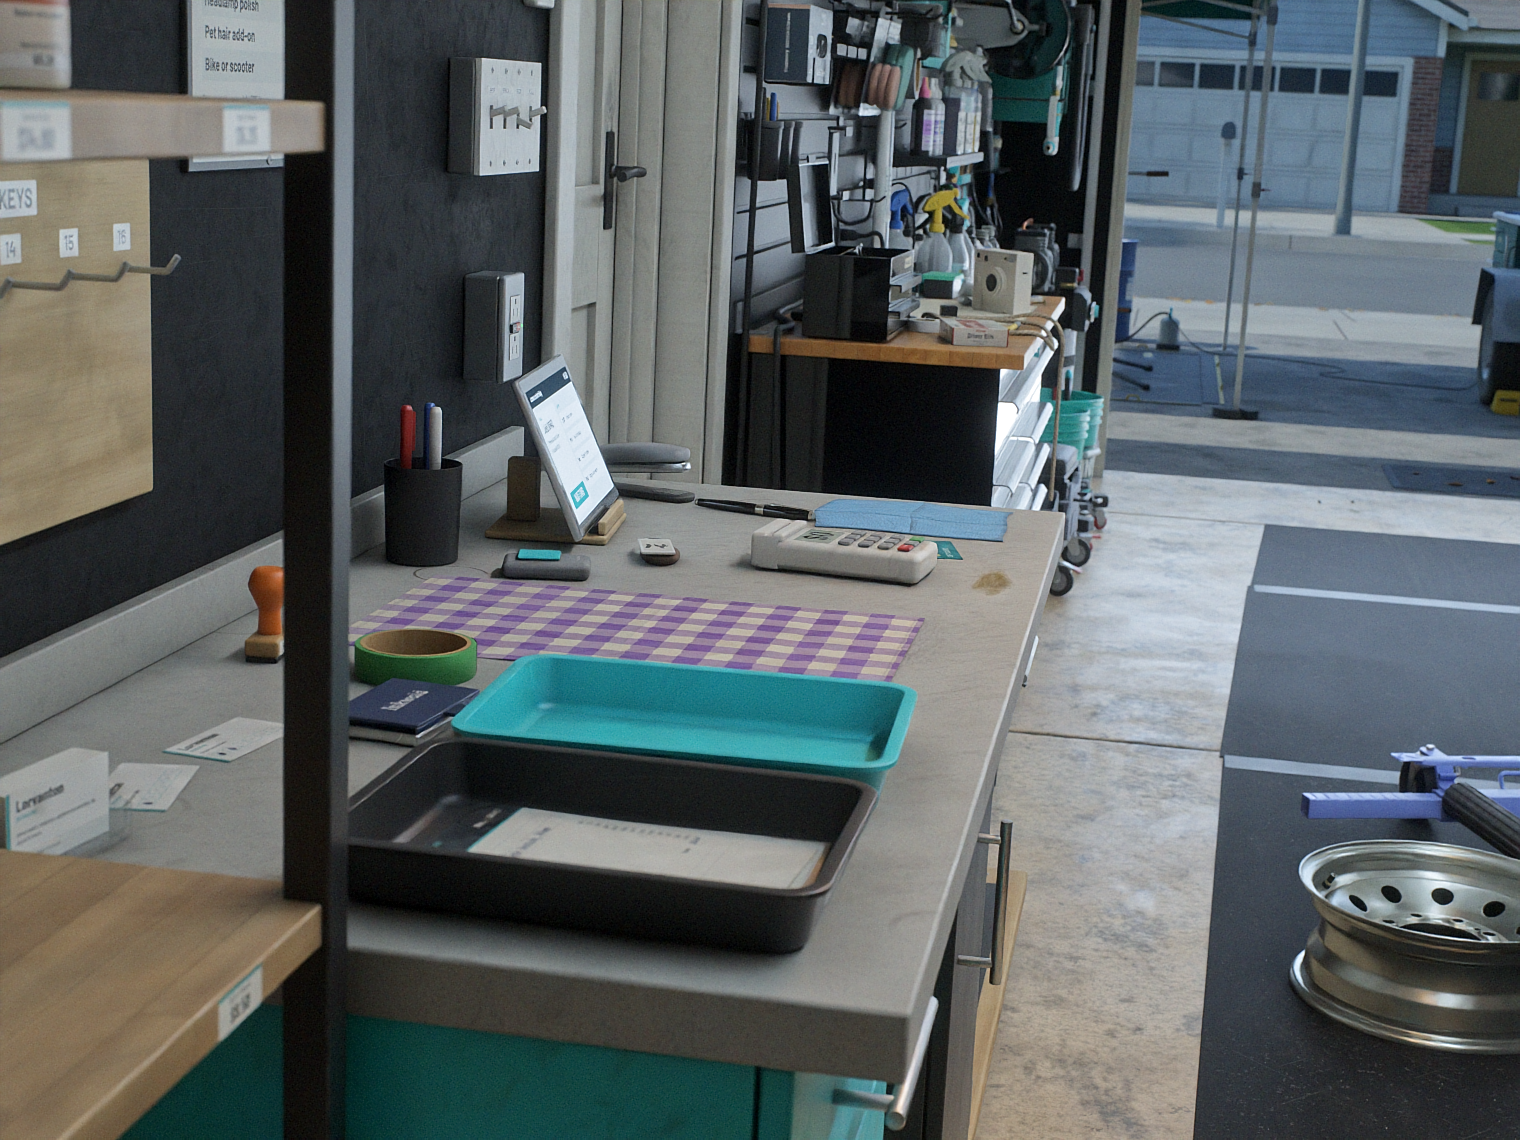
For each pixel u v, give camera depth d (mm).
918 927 1165
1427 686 5301
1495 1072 3139
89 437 1485
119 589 1582
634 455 2355
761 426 3640
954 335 3610
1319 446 9210
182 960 976
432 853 1129
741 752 1326
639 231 3459
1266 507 7689
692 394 3524
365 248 2005
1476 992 3218
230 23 1670
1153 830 4147
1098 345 8040
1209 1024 3259
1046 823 4159
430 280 2188
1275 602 6152
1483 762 4121
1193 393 10767
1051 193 7964
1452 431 9861
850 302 3588
